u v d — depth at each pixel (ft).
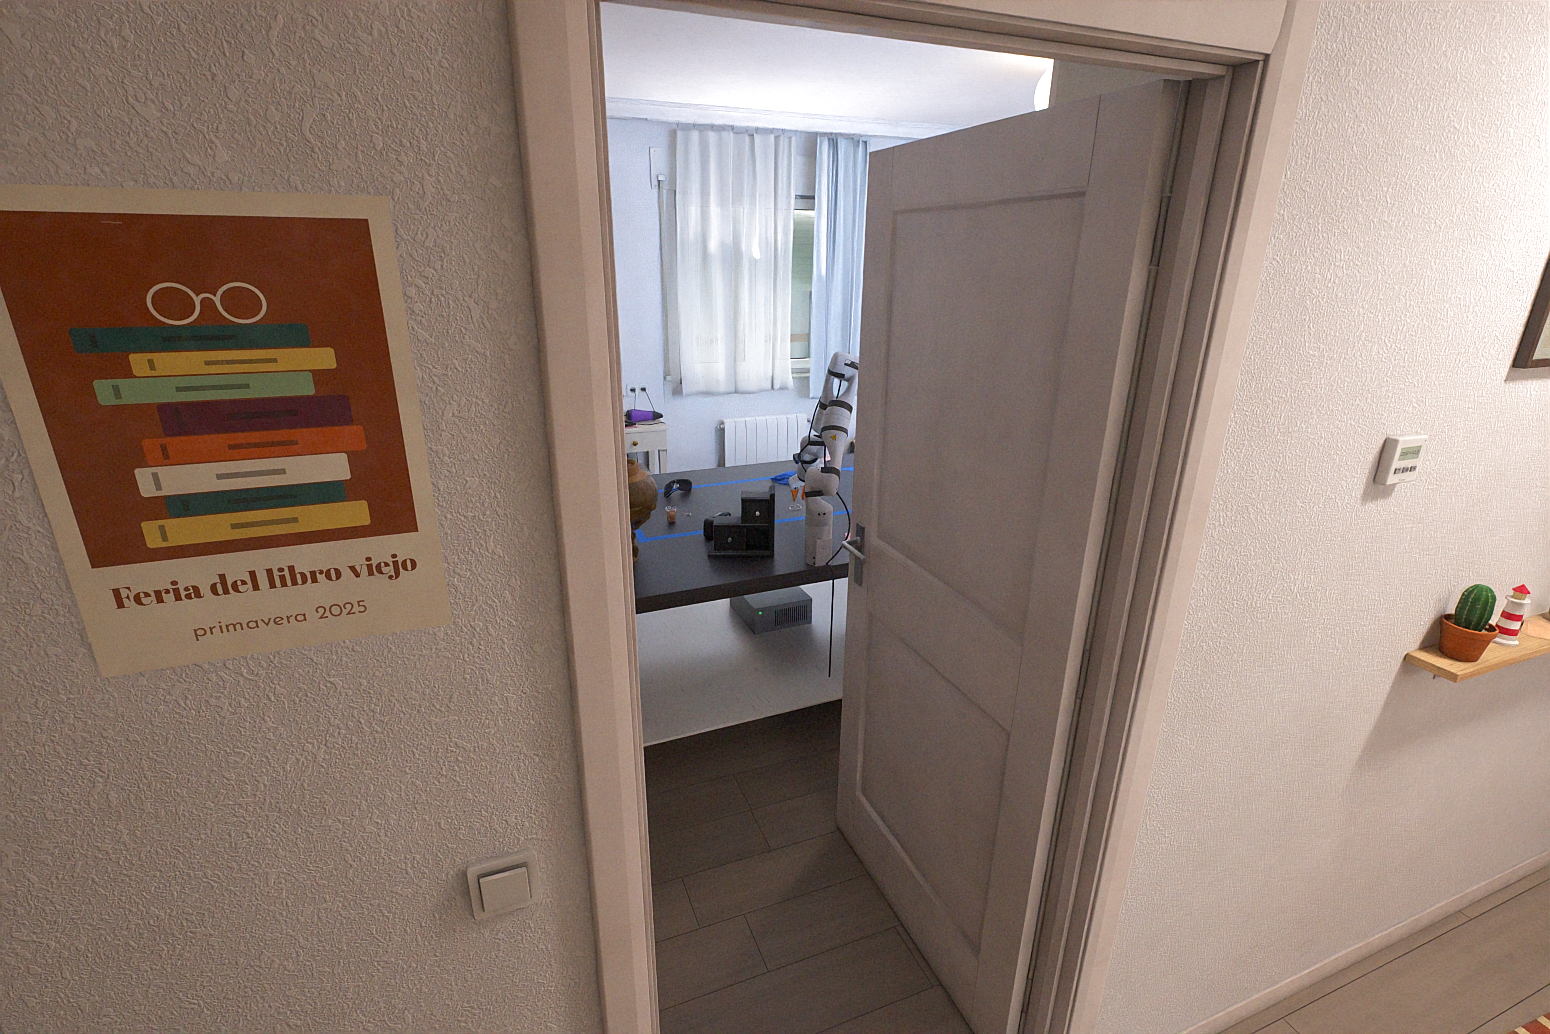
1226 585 4.120
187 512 2.165
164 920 2.518
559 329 2.346
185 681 2.308
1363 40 3.254
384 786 2.659
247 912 2.618
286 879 2.633
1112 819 4.396
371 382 2.236
